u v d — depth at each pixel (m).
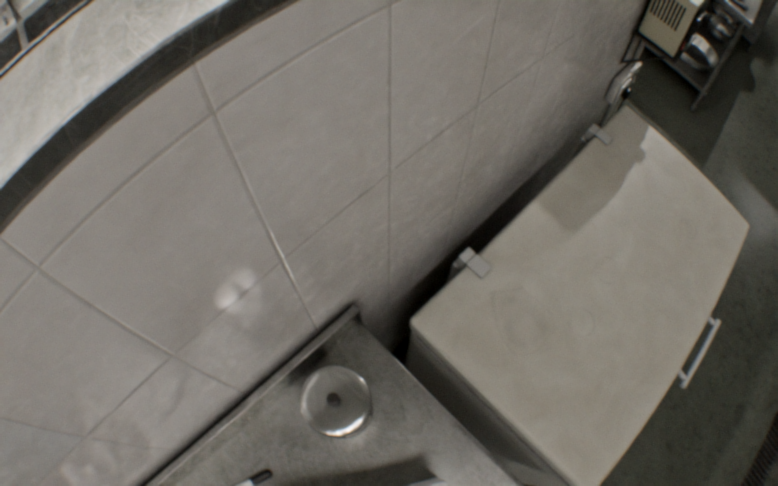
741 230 1.139
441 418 0.958
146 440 0.681
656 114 2.430
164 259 0.433
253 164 0.442
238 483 0.895
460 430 0.946
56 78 0.252
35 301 0.316
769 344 1.818
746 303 1.923
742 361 1.795
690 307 1.044
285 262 0.637
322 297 0.834
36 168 0.235
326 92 0.445
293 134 0.456
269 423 0.953
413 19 0.452
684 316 1.035
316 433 0.946
